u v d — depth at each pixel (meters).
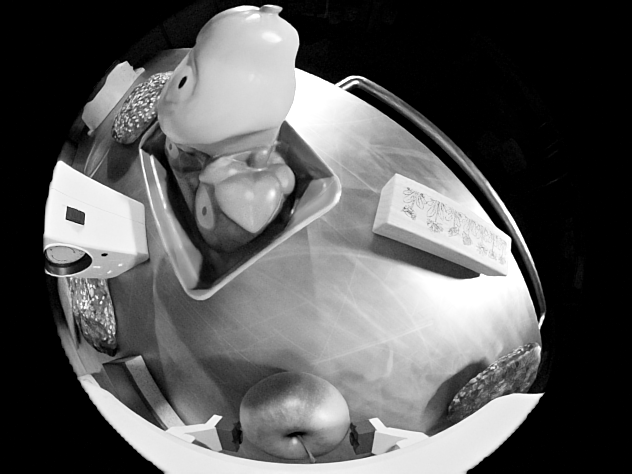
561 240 0.841
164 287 0.120
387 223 0.099
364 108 0.139
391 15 1.137
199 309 0.119
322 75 1.147
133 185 0.128
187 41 0.569
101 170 0.129
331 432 0.066
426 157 0.136
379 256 0.126
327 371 0.118
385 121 0.138
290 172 0.083
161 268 0.121
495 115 0.899
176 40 0.476
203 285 0.080
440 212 0.100
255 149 0.072
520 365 0.071
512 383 0.071
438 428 0.110
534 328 0.122
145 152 0.084
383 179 0.132
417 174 0.133
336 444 0.064
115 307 0.115
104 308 0.101
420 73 1.211
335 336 0.120
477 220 0.101
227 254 0.085
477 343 0.121
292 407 0.070
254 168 0.077
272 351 0.118
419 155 0.135
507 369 0.079
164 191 0.088
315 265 0.125
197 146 0.060
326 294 0.123
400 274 0.125
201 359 0.115
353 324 0.122
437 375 0.118
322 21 0.655
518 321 0.123
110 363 0.079
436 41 1.424
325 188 0.077
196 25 0.458
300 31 0.765
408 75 1.193
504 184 0.959
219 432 0.058
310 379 0.090
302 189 0.090
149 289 0.119
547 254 1.071
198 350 0.116
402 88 1.161
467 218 0.101
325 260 0.125
